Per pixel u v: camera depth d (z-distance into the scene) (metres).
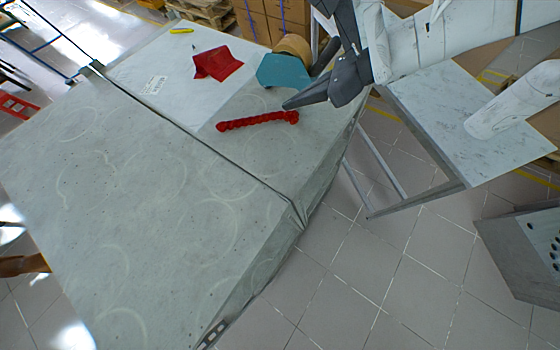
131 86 0.574
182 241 0.355
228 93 0.521
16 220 1.526
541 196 1.273
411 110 0.559
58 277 0.343
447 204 1.305
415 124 0.558
